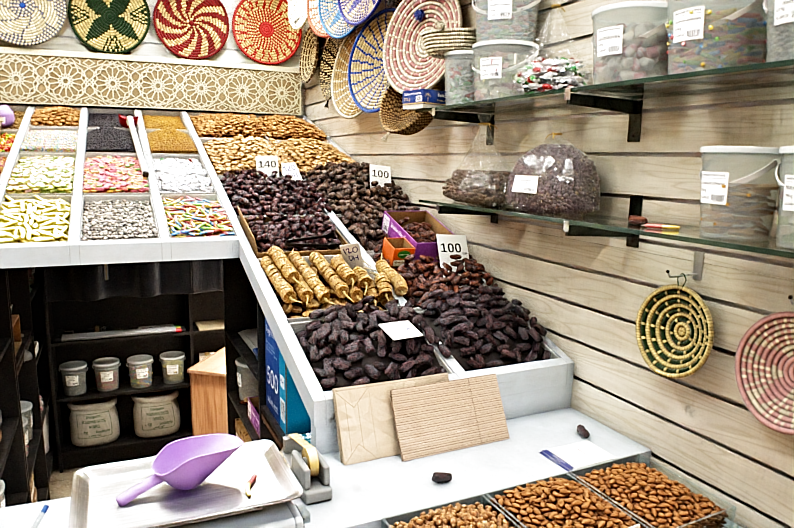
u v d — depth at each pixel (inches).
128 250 78.25
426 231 91.93
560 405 69.34
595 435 62.54
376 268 81.36
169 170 107.36
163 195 94.81
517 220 78.17
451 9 85.13
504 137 78.97
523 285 77.05
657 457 59.26
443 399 59.76
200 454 43.81
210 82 142.33
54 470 136.33
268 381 80.16
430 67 88.89
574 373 69.20
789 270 45.95
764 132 47.14
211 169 108.03
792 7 36.88
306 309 73.15
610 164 62.51
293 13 136.79
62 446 138.22
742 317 49.84
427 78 88.59
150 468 44.03
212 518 39.57
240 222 90.23
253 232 86.34
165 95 138.60
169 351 148.23
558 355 70.09
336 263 76.04
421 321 69.13
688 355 52.60
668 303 54.73
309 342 64.06
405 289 76.18
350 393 56.79
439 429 58.64
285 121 134.92
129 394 147.97
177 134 119.33
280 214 90.74
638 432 60.84
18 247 72.67
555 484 49.05
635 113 58.79
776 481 47.53
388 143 111.17
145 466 44.01
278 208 95.20
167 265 136.35
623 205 61.23
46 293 125.78
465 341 66.84
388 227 92.65
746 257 49.69
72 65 129.37
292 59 152.67
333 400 56.60
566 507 45.90
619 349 62.74
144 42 137.90
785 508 46.87
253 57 146.45
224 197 97.21
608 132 62.48
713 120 51.27
